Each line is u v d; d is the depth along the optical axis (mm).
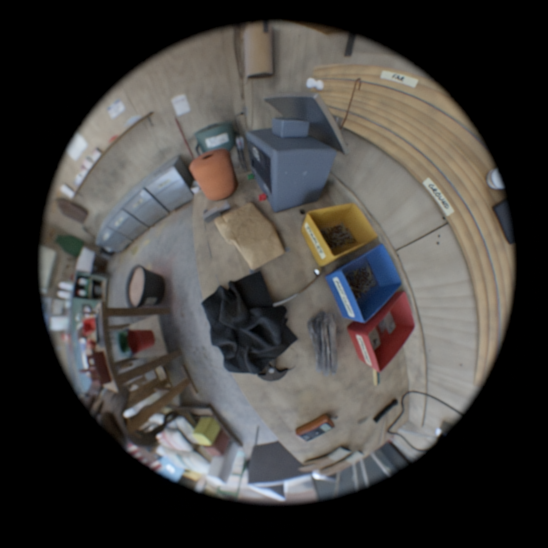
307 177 265
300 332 261
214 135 842
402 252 220
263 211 376
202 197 411
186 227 1420
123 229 988
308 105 104
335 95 110
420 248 162
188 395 671
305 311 278
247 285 290
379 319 190
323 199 405
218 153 258
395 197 184
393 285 235
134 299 750
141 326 736
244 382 210
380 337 240
